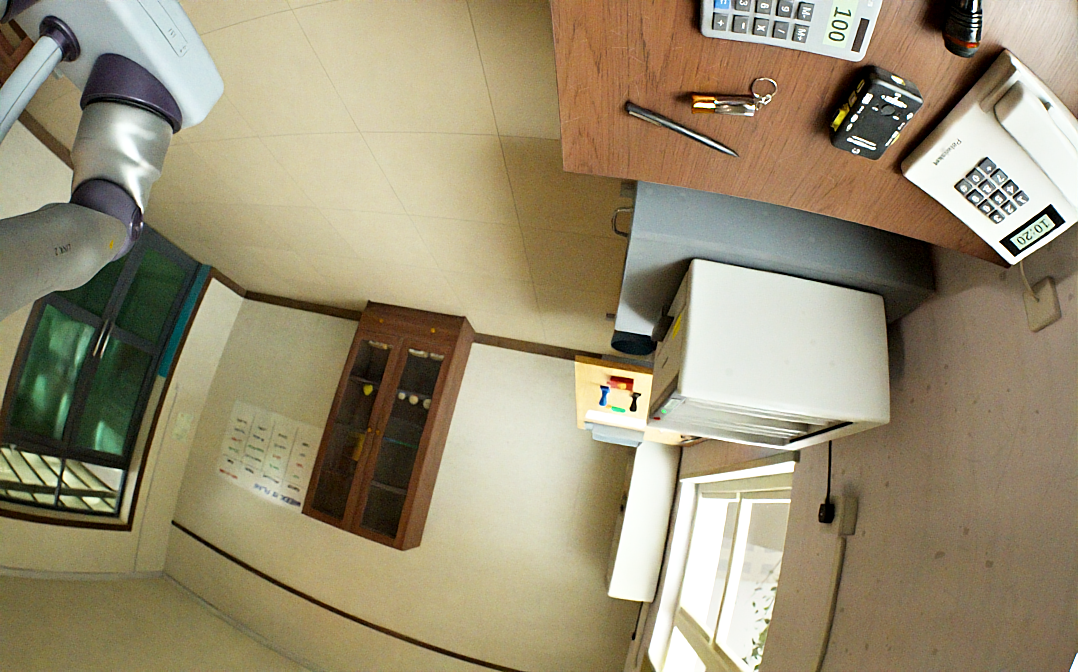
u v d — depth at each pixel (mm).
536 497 3242
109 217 361
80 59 328
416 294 3247
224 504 3436
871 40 261
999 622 284
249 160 1929
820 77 317
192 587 3137
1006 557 325
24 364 1966
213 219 2700
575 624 2846
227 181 2162
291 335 4012
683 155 467
